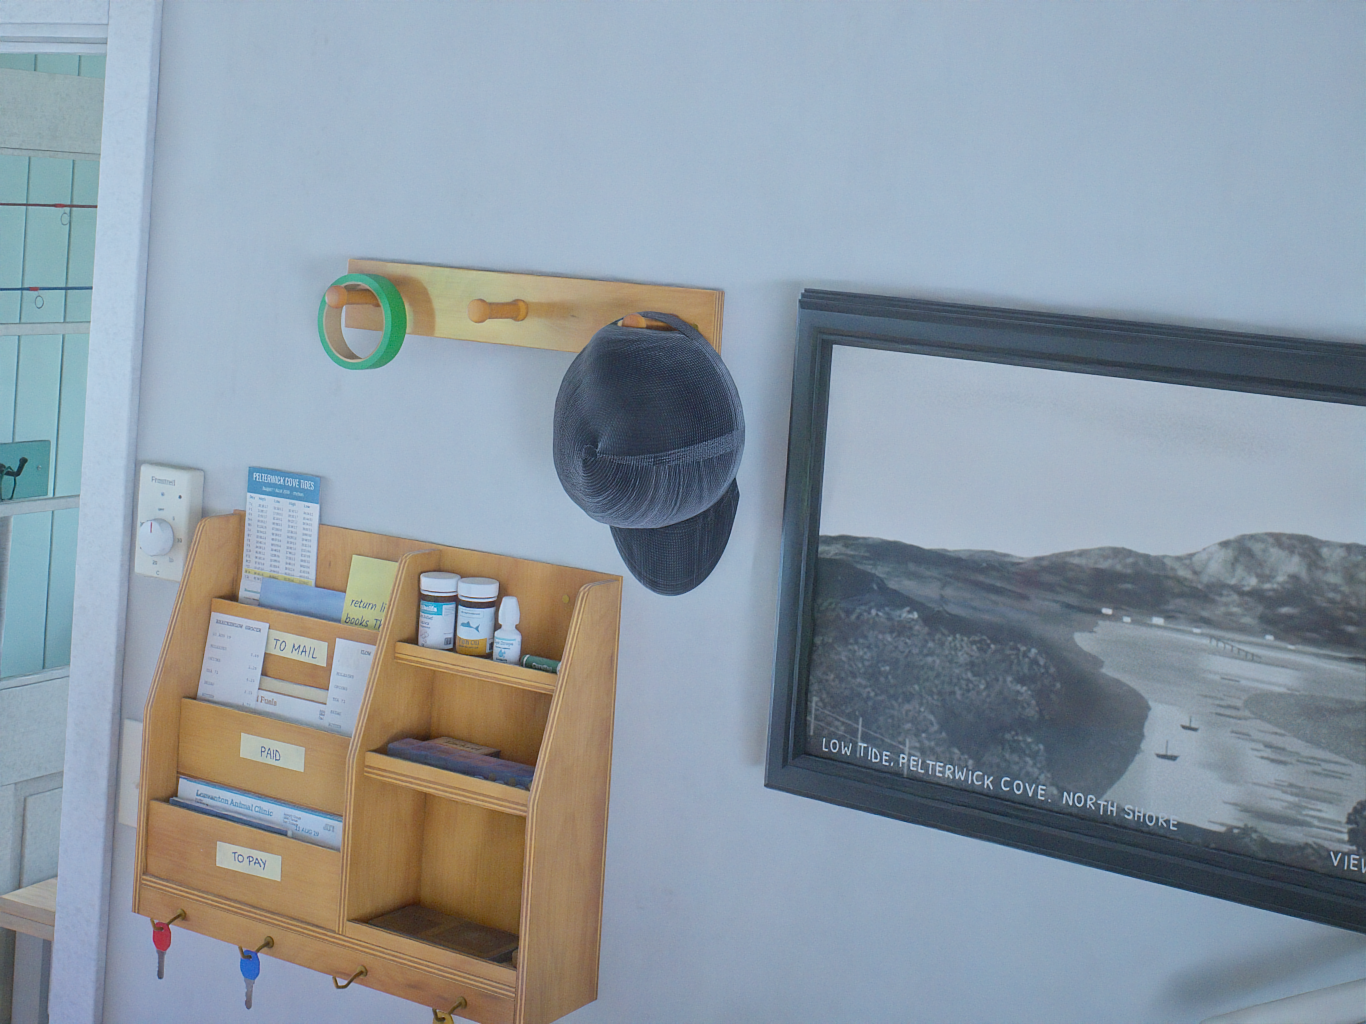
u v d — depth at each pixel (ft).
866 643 5.943
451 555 6.885
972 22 5.999
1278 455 5.349
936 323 5.795
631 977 6.506
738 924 6.315
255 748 6.987
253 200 7.403
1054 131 5.861
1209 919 5.576
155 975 7.547
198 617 7.219
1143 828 5.516
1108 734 5.569
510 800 6.339
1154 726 5.505
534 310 6.691
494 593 6.695
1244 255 5.575
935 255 6.039
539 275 6.691
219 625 7.234
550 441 6.717
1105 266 5.774
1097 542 5.594
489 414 6.845
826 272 6.220
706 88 6.451
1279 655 5.339
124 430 7.627
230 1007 7.358
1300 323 5.494
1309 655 5.300
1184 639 5.467
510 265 6.817
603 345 6.106
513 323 6.732
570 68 6.716
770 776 6.038
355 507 7.126
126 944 7.626
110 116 7.707
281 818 6.881
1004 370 5.740
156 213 7.646
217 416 7.464
